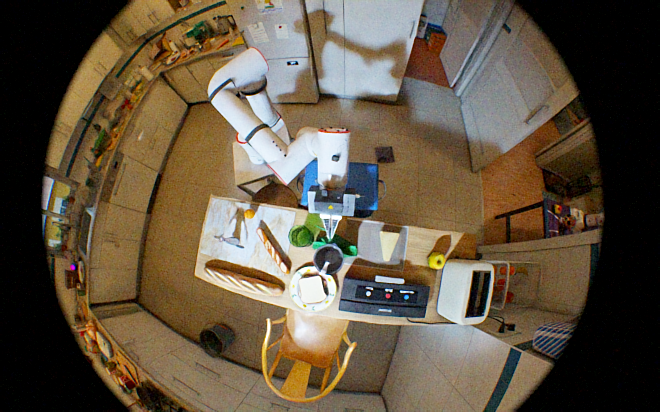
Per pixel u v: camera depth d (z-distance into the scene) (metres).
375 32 1.108
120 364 0.666
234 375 1.188
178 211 1.941
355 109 2.022
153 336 1.193
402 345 1.267
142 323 1.283
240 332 1.555
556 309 0.456
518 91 0.864
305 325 1.124
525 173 1.629
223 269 0.798
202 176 2.013
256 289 0.726
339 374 0.812
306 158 0.499
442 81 2.061
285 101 2.069
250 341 1.526
